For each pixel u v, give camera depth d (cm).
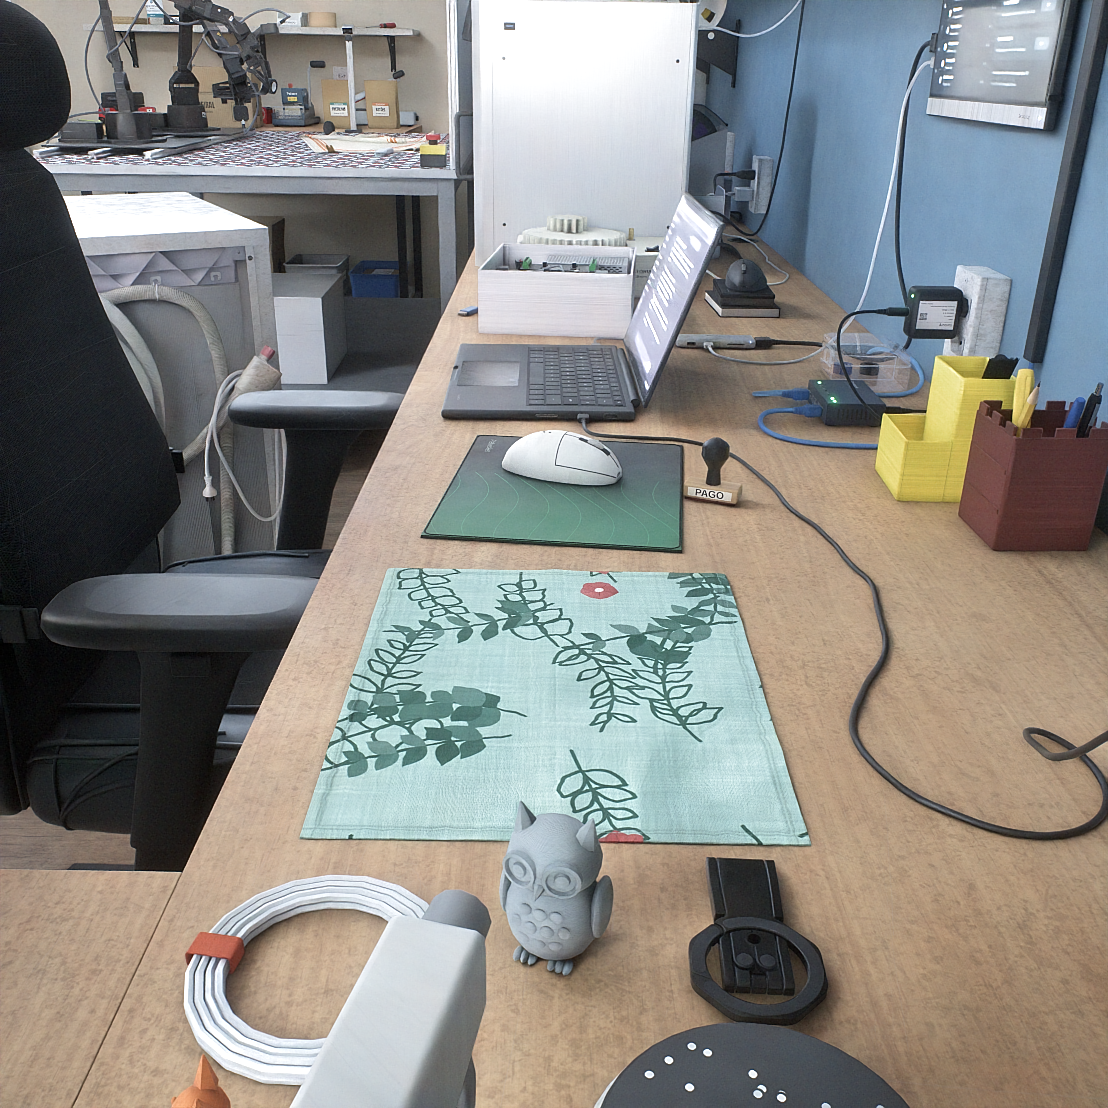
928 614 78.3
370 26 481.4
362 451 347.9
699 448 111.7
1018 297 111.2
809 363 144.7
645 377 122.4
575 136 192.5
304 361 330.4
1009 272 113.5
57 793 103.9
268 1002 45.1
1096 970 47.4
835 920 50.0
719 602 79.3
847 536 91.2
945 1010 45.3
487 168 194.7
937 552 88.4
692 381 135.5
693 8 183.9
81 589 90.3
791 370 141.2
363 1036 22.3
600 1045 43.4
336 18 480.2
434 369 138.9
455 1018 23.1
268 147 348.1
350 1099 21.0
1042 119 102.1
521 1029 44.1
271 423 138.6
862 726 64.8
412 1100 21.1
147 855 98.4
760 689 68.1
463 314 167.6
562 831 45.3
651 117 191.1
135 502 123.7
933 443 96.4
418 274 521.2
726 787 58.9
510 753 61.3
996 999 45.9
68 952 47.5
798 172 213.6
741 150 280.4
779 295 187.8
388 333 397.0
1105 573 85.2
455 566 84.6
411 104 494.5
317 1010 44.8
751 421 120.5
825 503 98.0
